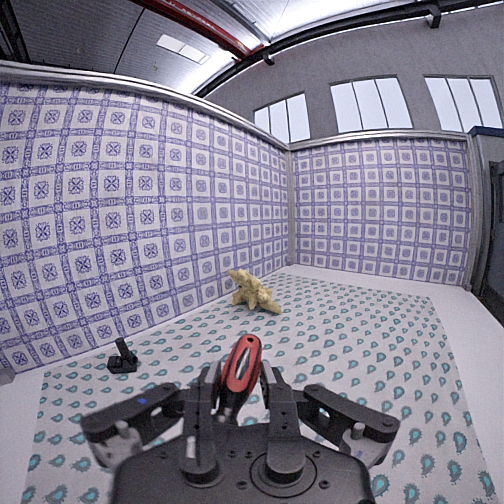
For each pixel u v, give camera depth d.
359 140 0.822
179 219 0.595
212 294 0.752
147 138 0.445
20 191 0.158
